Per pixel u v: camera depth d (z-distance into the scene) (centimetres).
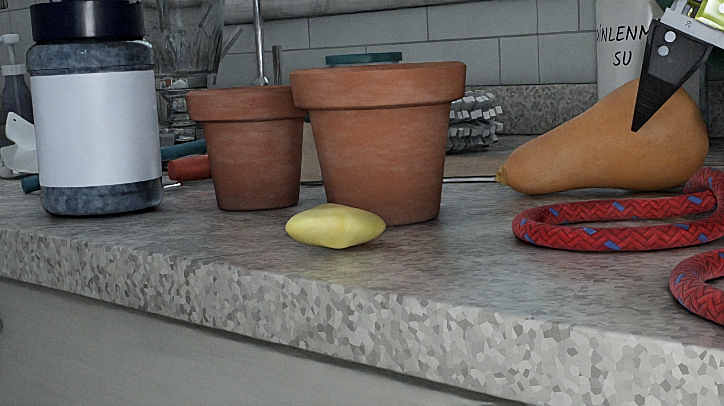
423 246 49.1
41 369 68.1
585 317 34.8
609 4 87.5
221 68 147.1
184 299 49.7
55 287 58.7
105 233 58.2
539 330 34.9
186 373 55.9
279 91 61.7
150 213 65.2
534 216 51.1
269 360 50.6
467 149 95.1
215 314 48.0
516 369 35.8
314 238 47.6
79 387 64.7
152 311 51.8
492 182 71.5
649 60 56.9
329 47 130.9
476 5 113.6
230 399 53.4
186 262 49.2
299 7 132.1
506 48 111.5
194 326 54.8
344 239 48.2
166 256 50.4
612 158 61.2
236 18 141.4
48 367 67.3
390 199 54.9
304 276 43.8
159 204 69.3
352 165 54.7
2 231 62.6
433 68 53.3
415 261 45.7
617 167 61.3
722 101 93.5
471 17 114.3
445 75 53.9
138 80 64.7
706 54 55.7
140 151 65.0
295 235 47.4
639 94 58.2
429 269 43.8
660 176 61.0
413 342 39.2
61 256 57.8
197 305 49.0
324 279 42.9
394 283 41.5
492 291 39.2
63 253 57.6
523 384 35.7
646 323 33.6
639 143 60.3
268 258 48.2
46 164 64.6
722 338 31.5
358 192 55.1
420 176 55.2
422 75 53.0
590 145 61.6
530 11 108.6
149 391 58.9
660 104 57.9
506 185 69.6
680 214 52.2
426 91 53.3
